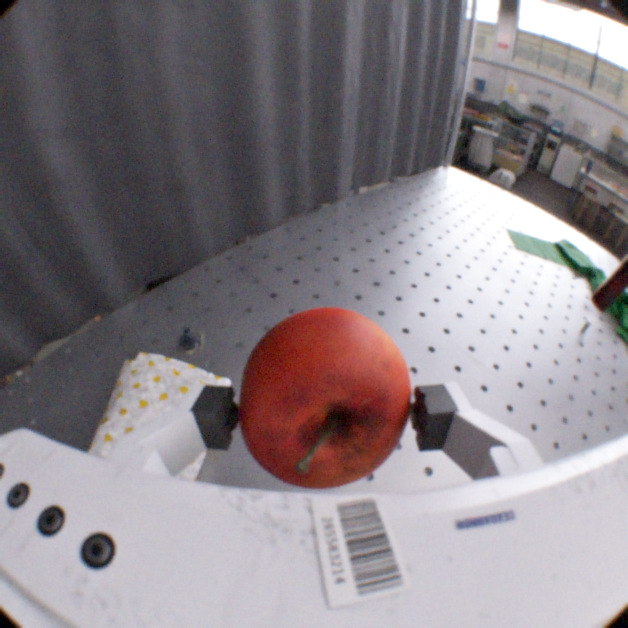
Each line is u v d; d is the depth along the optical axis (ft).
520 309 1.539
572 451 0.897
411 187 2.751
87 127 0.893
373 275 1.713
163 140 1.168
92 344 1.305
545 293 1.657
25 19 0.312
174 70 0.970
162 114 1.076
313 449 0.244
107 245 1.312
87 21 0.539
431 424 0.255
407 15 1.569
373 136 2.296
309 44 1.339
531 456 0.174
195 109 1.195
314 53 1.422
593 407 1.032
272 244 1.927
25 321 1.106
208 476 0.917
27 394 1.038
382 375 0.269
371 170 2.563
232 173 1.626
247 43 1.086
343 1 1.171
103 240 1.275
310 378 0.258
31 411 0.978
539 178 14.597
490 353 1.313
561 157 13.487
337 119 1.847
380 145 2.402
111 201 1.207
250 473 0.938
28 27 0.352
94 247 1.226
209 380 1.127
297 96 1.542
